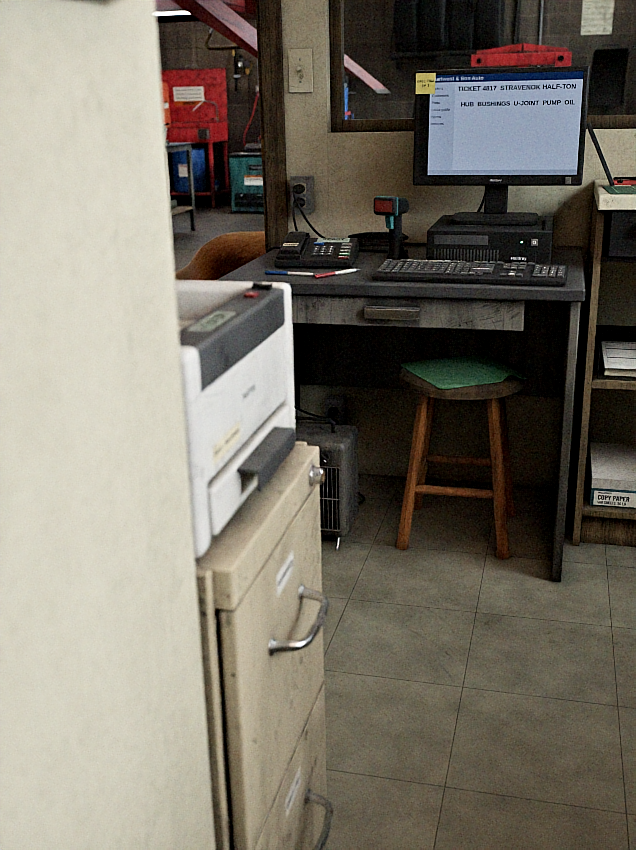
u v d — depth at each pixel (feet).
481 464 8.793
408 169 8.916
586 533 8.365
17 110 1.860
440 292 7.089
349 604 7.468
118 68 2.265
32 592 2.025
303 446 4.070
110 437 2.342
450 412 9.592
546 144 7.834
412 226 9.079
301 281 7.342
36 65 1.917
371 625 7.166
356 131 9.052
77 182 2.107
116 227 2.305
